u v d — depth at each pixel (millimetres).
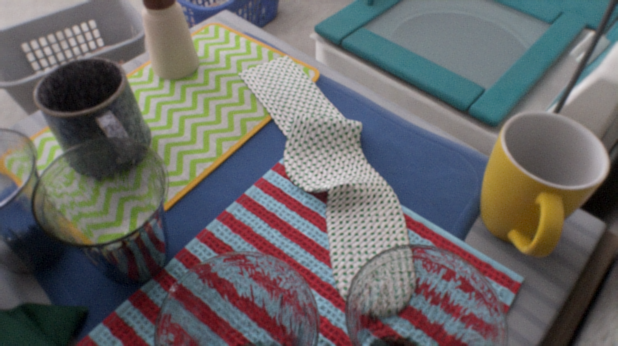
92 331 379
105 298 401
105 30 1931
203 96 566
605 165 366
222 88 576
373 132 534
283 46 640
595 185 353
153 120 539
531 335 384
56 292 404
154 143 515
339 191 446
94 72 478
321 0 2350
